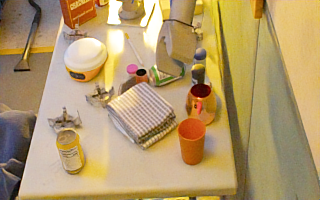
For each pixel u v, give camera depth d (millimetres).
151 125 1342
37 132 1437
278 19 848
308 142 688
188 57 1164
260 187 1117
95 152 1366
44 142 1406
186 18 1221
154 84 1542
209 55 1640
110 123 1443
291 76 770
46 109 1505
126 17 1802
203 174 1286
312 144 666
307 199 701
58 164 1344
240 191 1505
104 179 1296
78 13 1741
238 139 1496
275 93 897
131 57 1661
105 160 1343
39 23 3188
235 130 1565
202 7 1795
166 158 1333
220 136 1377
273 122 928
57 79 1604
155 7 1871
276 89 886
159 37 1241
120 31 1774
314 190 658
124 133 1384
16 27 3173
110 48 1705
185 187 1264
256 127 1136
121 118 1363
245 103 1304
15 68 2833
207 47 1672
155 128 1352
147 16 1816
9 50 2997
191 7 1236
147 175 1296
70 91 1557
